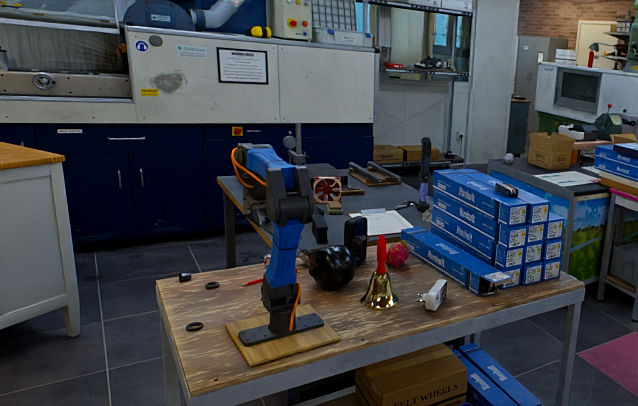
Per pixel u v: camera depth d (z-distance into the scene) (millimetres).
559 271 1988
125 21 3514
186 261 3666
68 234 2623
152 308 3059
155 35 3532
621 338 3199
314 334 1457
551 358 2921
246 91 3927
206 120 3825
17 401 2295
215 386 1246
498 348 2966
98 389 2394
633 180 3342
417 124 6716
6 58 3422
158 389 2419
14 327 2792
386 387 1976
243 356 1355
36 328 2796
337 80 4295
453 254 1915
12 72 3310
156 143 3716
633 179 3341
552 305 1879
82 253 3653
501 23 7078
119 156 3616
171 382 1772
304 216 1324
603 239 3587
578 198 3321
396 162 6161
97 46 3772
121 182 3659
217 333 1443
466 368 2142
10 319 2477
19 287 2488
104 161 3577
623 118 4610
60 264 2621
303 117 4211
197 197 3949
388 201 2669
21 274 2485
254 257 3821
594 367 2878
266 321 1499
